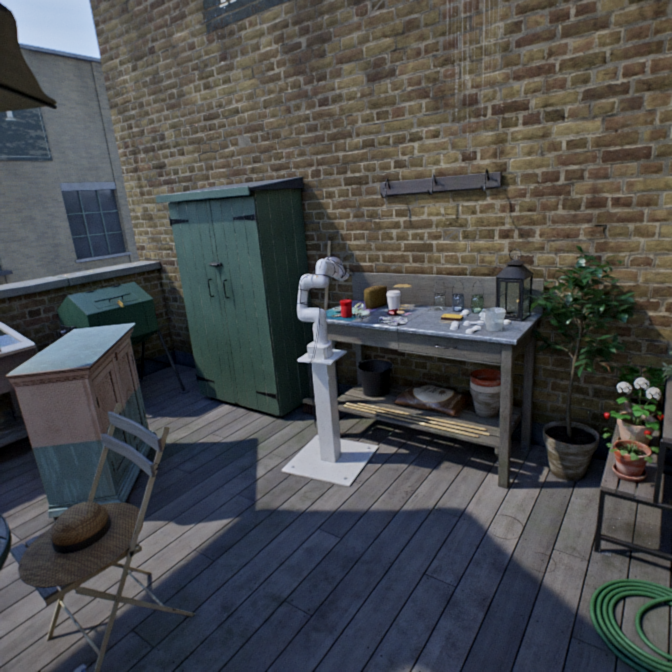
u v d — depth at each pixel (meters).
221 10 3.435
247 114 3.566
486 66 2.541
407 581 2.002
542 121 2.466
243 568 2.143
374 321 2.810
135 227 4.792
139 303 3.890
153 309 4.003
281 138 3.449
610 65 2.240
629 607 1.803
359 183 3.181
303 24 3.097
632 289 2.439
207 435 3.411
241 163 3.739
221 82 3.628
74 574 1.541
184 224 3.547
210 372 3.876
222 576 2.106
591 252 2.503
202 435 3.415
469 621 1.796
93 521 1.656
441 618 1.818
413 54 2.744
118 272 4.359
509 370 2.362
